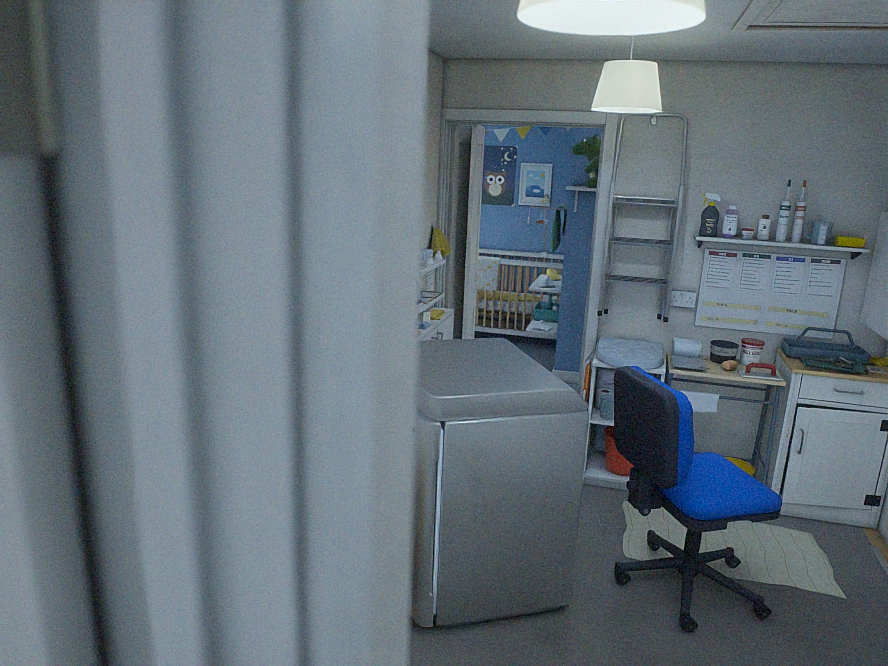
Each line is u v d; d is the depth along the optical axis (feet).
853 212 11.326
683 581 8.908
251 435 1.052
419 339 11.436
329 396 1.041
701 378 12.701
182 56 0.932
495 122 12.692
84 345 1.104
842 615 8.892
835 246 11.161
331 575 1.125
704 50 10.407
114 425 1.127
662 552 10.260
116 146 0.951
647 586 9.414
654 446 8.139
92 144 1.007
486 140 22.042
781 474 11.358
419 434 7.679
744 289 12.071
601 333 13.028
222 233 0.981
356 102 1.019
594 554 10.154
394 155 1.352
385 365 1.436
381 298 1.368
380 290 1.358
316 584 1.121
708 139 11.691
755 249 11.902
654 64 8.937
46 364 1.074
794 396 11.001
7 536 1.076
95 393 1.122
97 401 1.125
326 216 0.966
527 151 21.763
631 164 12.144
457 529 7.973
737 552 10.323
